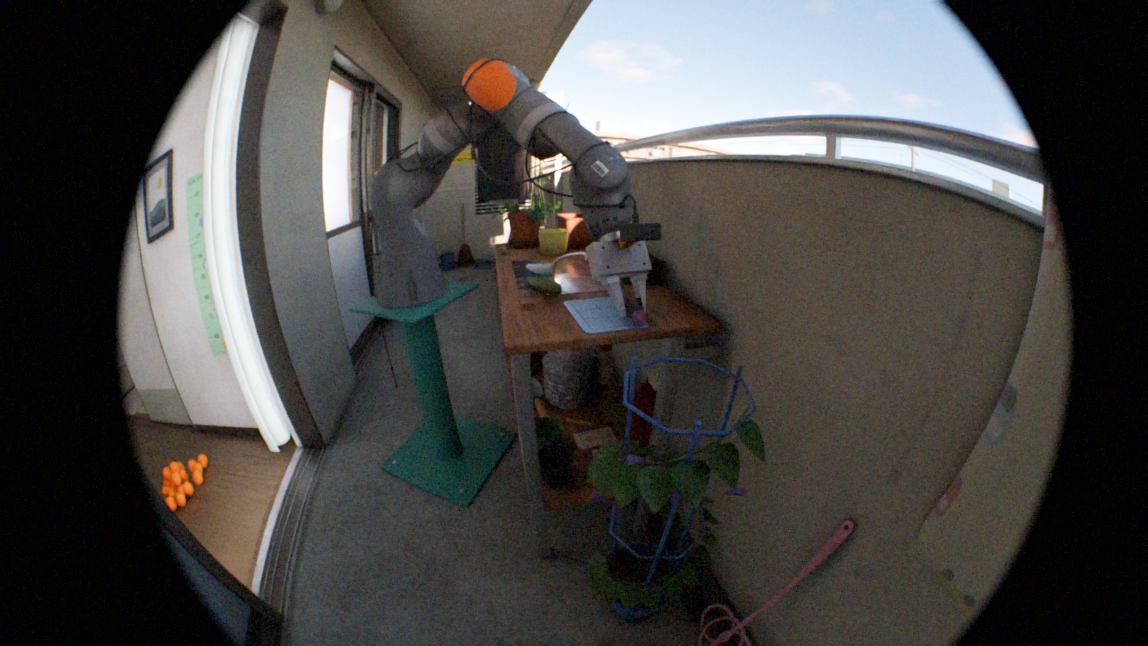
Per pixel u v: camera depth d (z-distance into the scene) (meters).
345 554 0.752
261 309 0.871
